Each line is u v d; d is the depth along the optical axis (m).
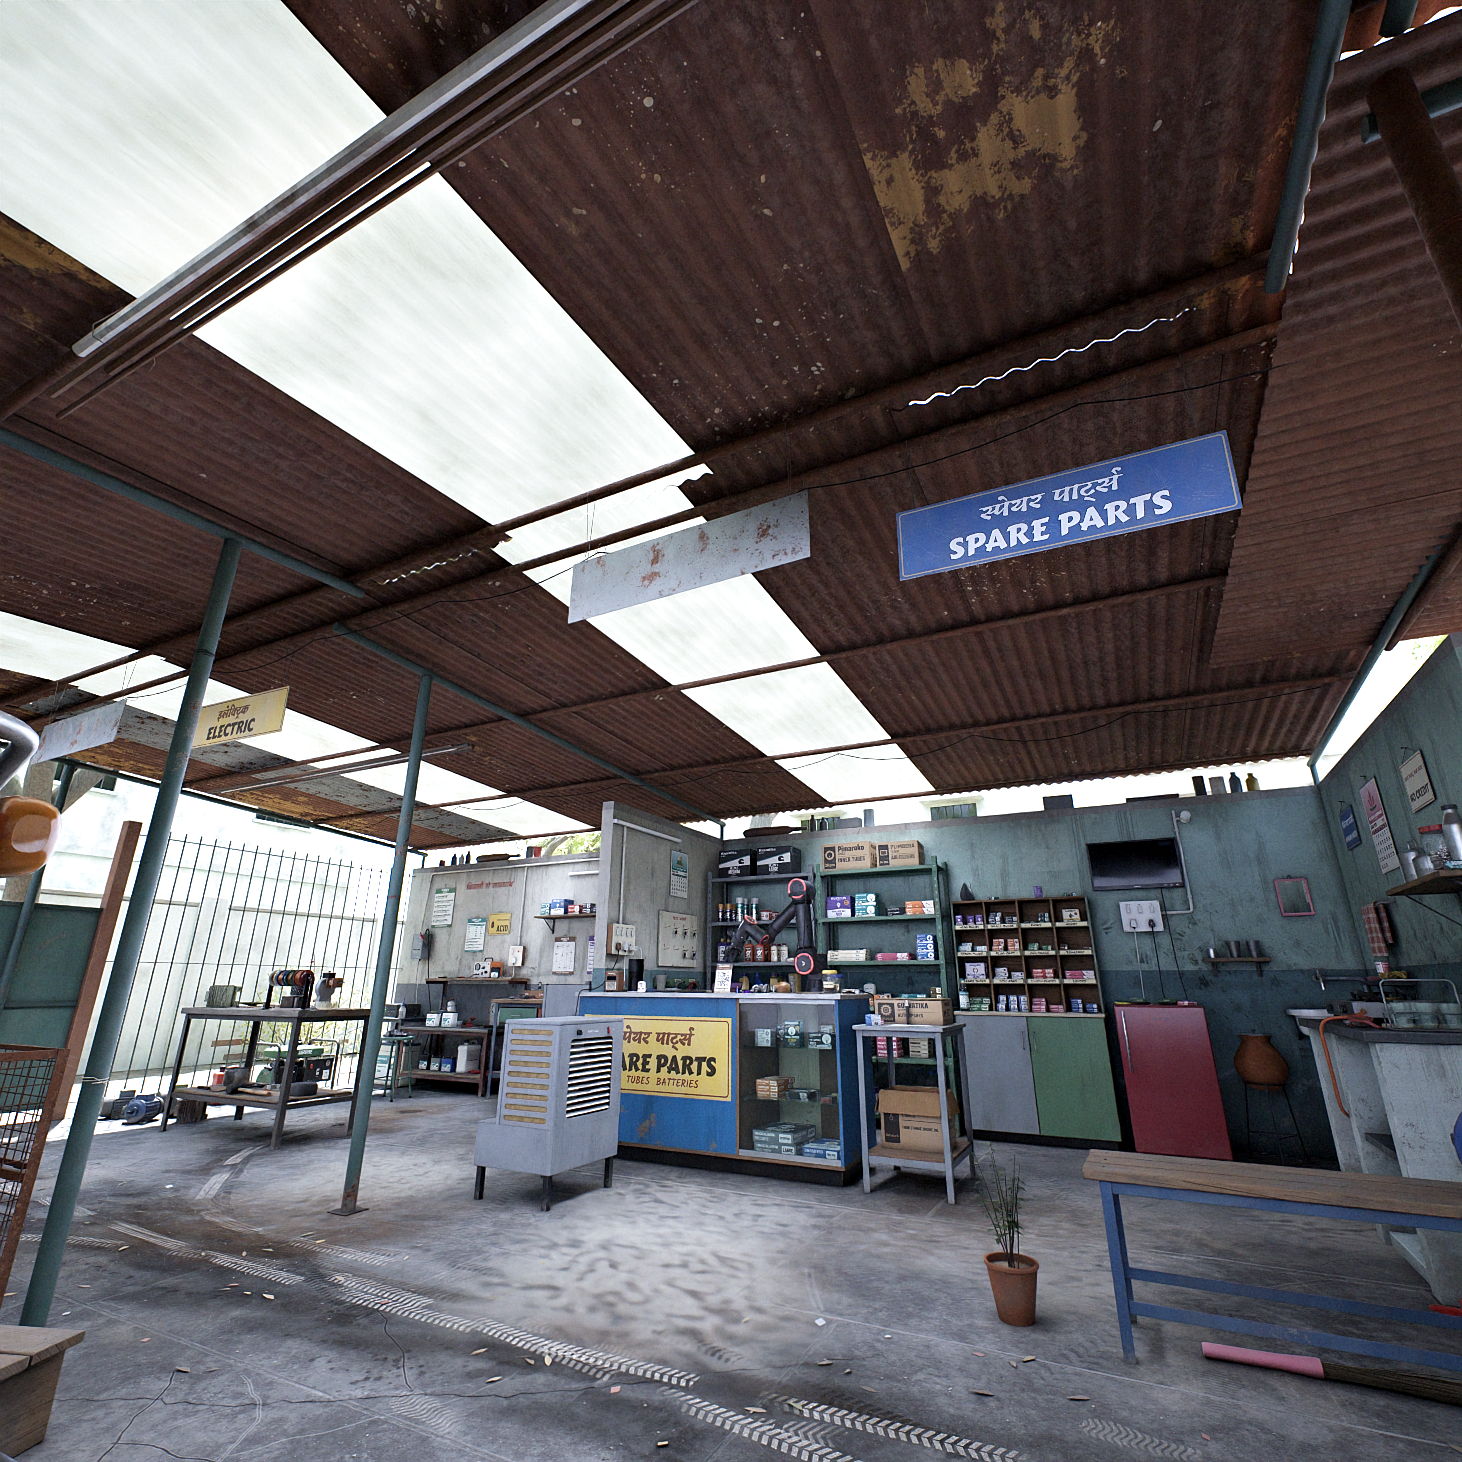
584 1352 2.023
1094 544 2.991
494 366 2.145
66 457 2.397
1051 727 4.729
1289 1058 4.559
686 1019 4.298
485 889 7.981
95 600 3.538
